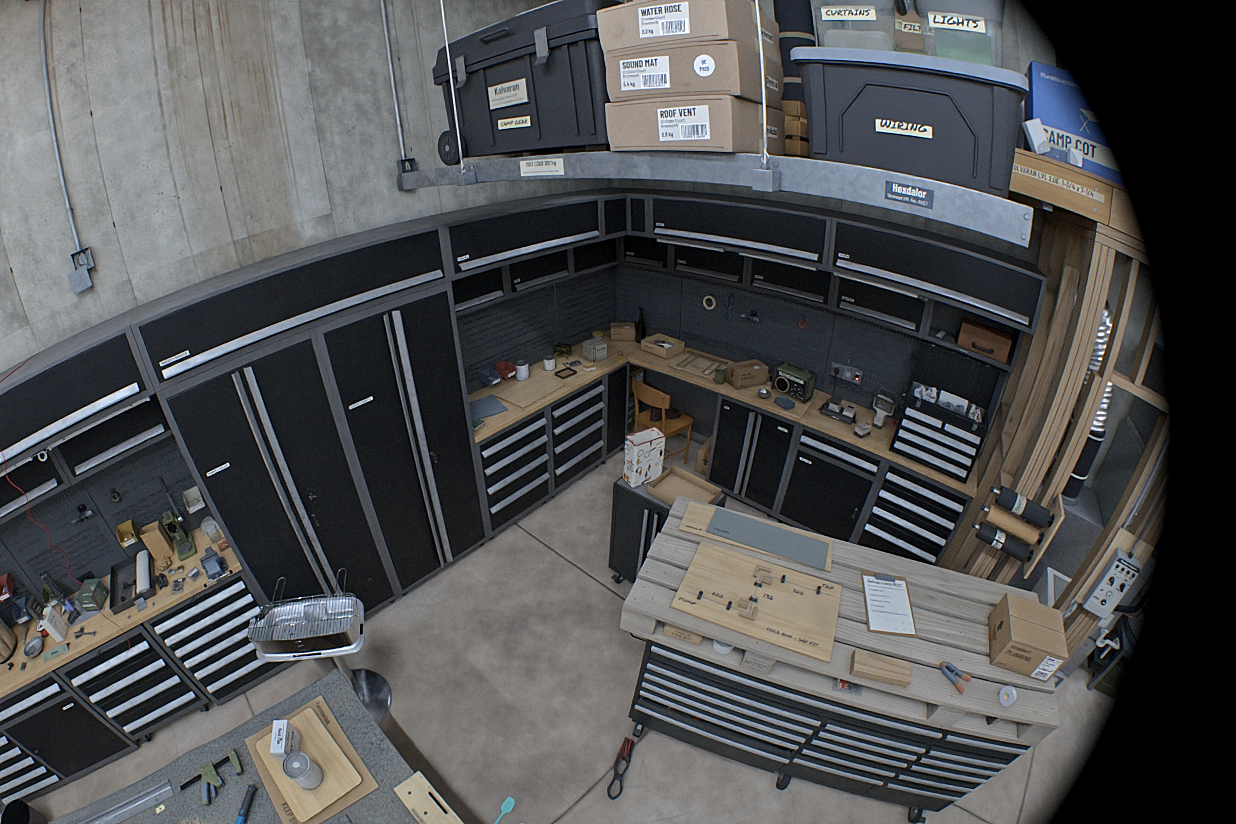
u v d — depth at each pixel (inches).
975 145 19.95
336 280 83.98
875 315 93.16
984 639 42.60
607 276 164.64
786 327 125.92
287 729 58.19
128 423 76.62
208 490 80.60
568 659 104.13
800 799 63.67
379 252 87.44
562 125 54.71
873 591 56.87
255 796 52.92
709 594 63.75
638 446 97.93
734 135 35.02
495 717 93.34
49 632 66.92
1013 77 13.93
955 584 52.47
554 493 152.70
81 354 57.85
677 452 156.40
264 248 92.89
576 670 101.26
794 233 93.27
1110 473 47.23
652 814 69.65
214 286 74.50
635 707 75.50
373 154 100.11
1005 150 17.90
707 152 38.55
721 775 73.19
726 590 63.73
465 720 93.31
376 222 107.68
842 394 115.85
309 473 94.26
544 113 55.69
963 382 79.41
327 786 54.76
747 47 31.33
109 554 86.16
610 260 151.14
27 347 64.84
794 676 54.31
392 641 113.49
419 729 92.03
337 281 84.18
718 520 76.19
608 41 39.23
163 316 65.84
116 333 60.95
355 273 85.91
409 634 115.07
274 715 65.57
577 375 145.39
